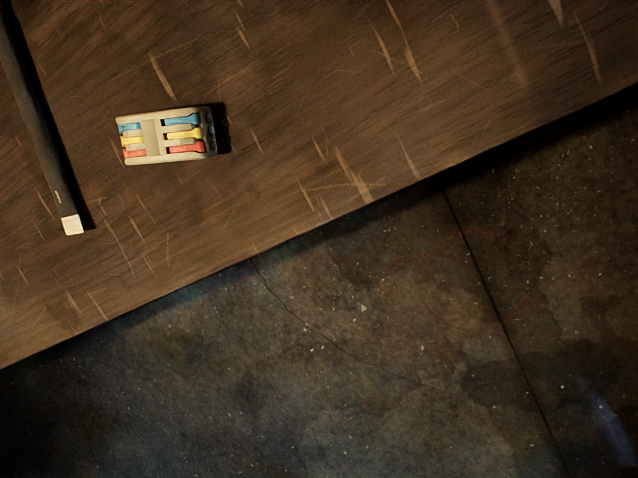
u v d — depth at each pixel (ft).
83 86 0.594
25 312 0.774
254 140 0.542
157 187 0.607
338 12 0.467
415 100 0.471
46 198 0.676
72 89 0.601
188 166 0.581
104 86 0.584
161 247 0.636
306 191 0.541
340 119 0.502
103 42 0.564
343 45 0.476
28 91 0.603
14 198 0.697
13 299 0.773
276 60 0.503
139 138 0.537
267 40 0.499
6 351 0.825
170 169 0.591
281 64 0.503
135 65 0.560
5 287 0.770
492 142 0.461
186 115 0.512
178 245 0.626
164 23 0.531
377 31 0.461
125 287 0.682
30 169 0.668
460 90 0.454
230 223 0.588
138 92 0.571
